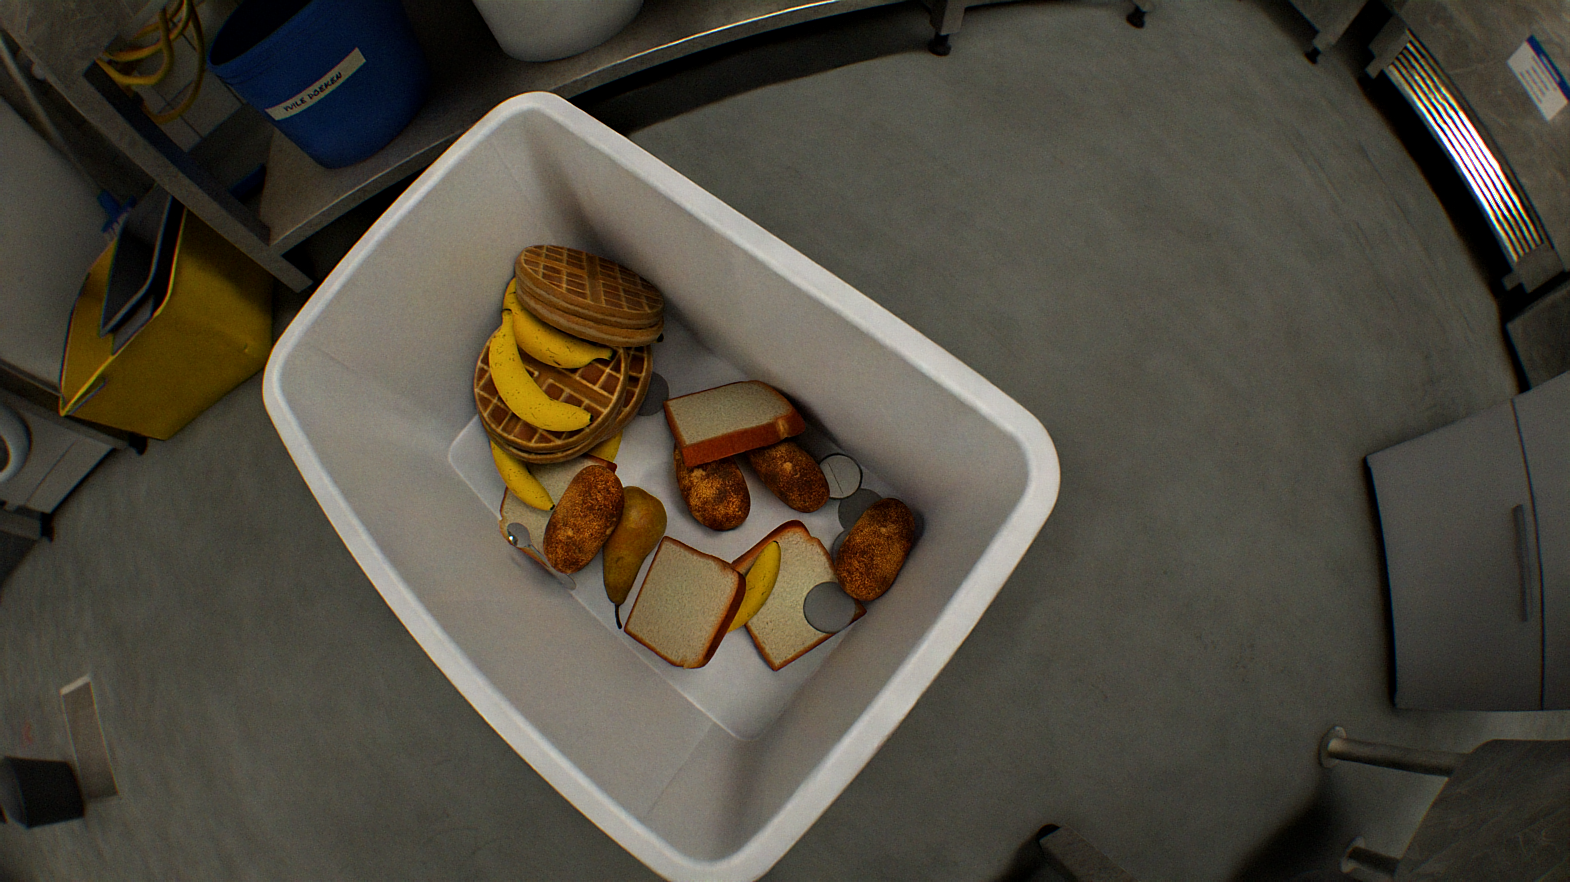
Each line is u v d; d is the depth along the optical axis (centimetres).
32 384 39.3
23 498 50.8
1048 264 79.6
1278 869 52.2
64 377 45.5
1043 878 55.4
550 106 47.4
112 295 47.5
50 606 56.1
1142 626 64.9
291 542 66.3
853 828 58.2
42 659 51.0
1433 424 73.0
